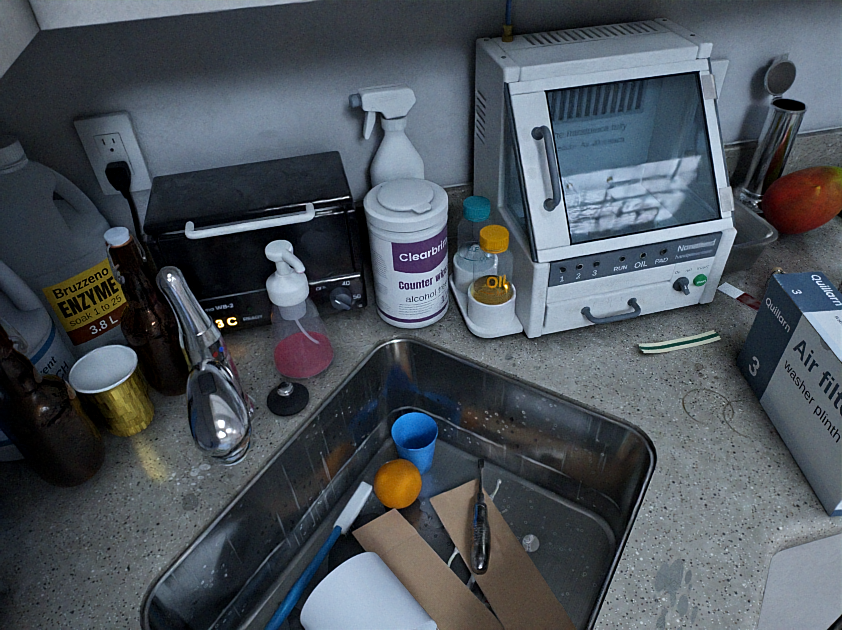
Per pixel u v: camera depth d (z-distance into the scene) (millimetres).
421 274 825
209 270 810
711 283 871
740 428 735
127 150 847
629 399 776
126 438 757
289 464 768
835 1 969
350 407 858
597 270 804
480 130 904
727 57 988
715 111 809
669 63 790
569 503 896
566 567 826
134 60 787
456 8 841
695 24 939
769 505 657
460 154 986
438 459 965
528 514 887
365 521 888
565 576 816
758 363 762
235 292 842
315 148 922
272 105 866
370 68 865
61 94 792
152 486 703
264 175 840
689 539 632
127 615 593
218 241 786
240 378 750
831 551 755
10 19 422
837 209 958
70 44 758
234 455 518
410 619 676
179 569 647
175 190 817
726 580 598
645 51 783
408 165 876
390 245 795
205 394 518
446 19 847
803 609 889
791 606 865
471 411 902
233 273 822
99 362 750
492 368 830
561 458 852
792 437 701
